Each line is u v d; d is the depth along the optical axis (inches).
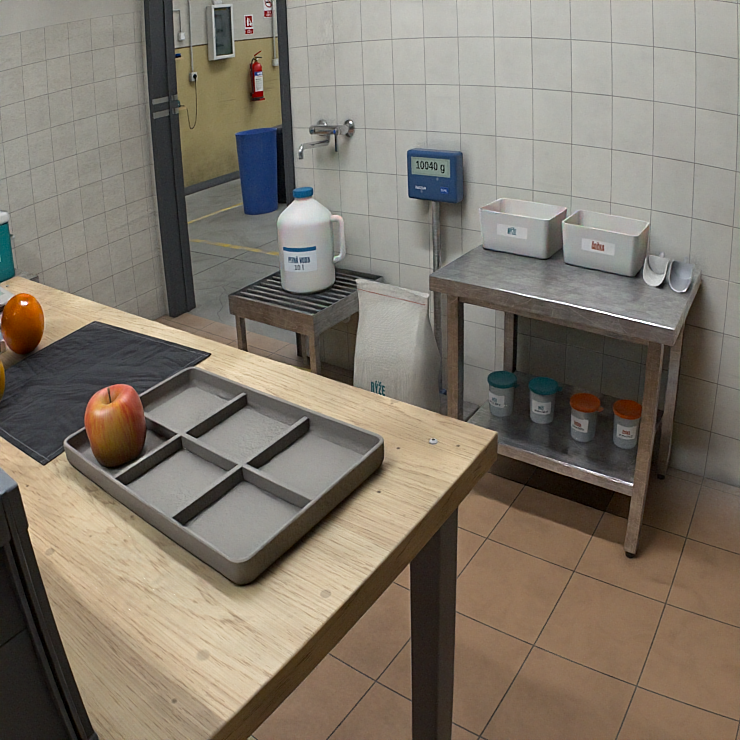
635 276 74.31
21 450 26.51
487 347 101.11
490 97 88.75
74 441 25.79
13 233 113.94
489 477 89.23
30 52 108.55
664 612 64.28
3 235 99.15
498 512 82.52
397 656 63.52
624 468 72.87
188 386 30.78
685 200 76.02
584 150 82.75
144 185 139.86
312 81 106.60
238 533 21.35
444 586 27.31
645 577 69.38
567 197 86.28
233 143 298.68
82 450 26.06
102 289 135.12
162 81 133.44
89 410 24.44
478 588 71.12
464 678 60.44
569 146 83.89
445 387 108.13
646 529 76.55
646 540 74.79
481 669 61.21
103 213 131.92
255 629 17.86
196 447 25.45
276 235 205.87
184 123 272.34
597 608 66.41
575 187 85.13
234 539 21.09
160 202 140.56
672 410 81.27
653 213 79.30
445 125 94.42
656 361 64.30
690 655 58.50
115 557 20.52
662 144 75.81
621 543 74.95
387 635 66.07
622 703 55.20
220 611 18.48
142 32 130.04
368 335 91.67
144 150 137.97
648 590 67.54
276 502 22.78
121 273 138.79
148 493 23.41
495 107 88.77
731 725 50.04
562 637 63.57
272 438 26.48
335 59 102.53
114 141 130.72
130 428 24.62
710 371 79.95
